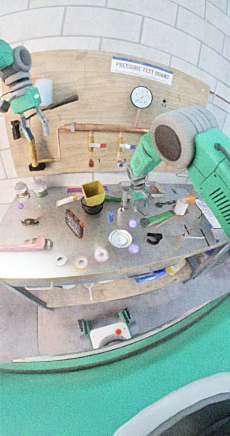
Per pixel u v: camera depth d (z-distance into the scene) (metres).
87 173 0.836
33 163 0.528
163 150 0.217
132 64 0.381
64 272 0.421
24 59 0.138
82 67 0.353
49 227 0.567
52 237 0.528
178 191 0.971
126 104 0.507
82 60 0.331
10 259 0.406
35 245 0.459
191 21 0.252
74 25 0.248
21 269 0.389
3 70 0.131
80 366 0.056
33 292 1.003
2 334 0.600
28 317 0.809
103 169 0.705
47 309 0.844
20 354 0.532
